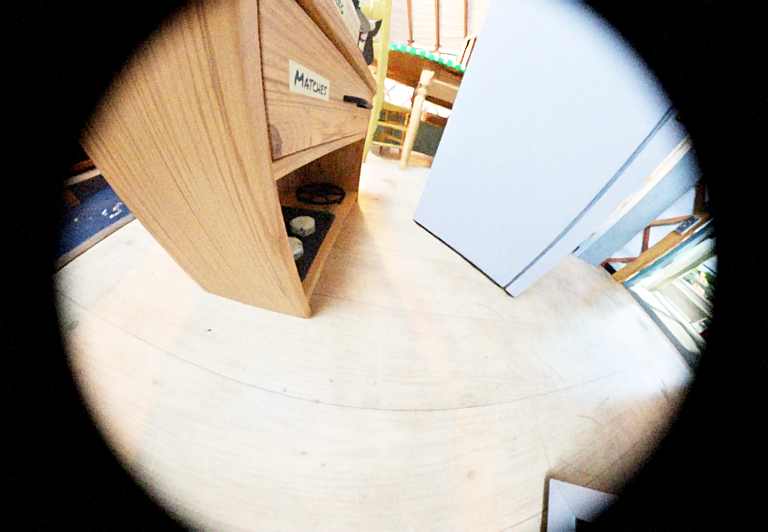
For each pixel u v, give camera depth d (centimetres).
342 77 15.9
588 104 15.5
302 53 8.0
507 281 42.4
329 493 12.1
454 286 42.1
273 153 10.0
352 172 53.5
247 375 19.1
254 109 6.8
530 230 33.1
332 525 9.7
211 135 7.1
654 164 12.0
